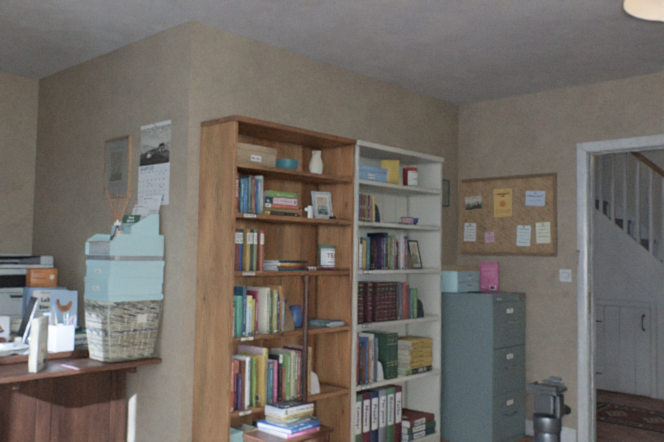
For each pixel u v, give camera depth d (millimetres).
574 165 4612
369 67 4255
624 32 3513
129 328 3285
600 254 6438
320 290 3985
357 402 3867
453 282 4606
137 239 3339
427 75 4421
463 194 5197
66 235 4271
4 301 3911
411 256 4337
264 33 3627
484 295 4418
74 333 3500
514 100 4954
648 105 4296
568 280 4587
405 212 4687
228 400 3158
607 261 6389
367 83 4459
